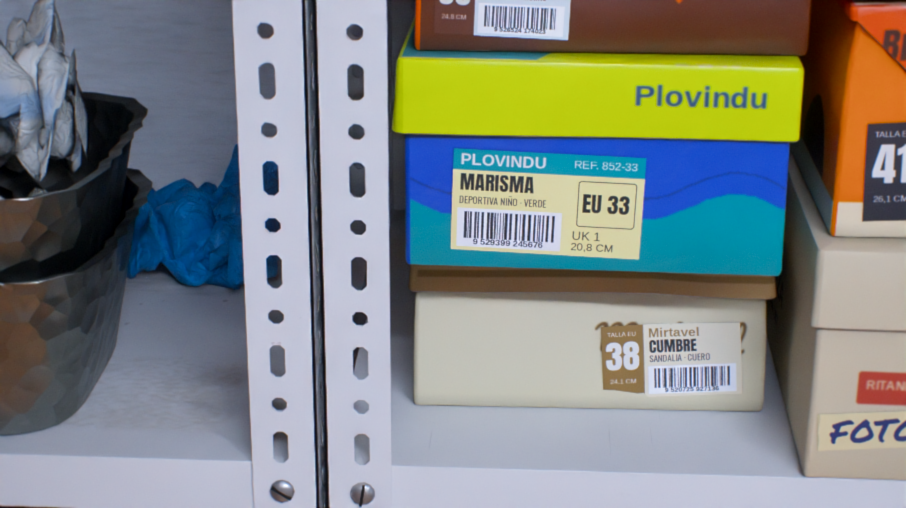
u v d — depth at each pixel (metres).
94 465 0.922
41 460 0.923
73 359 0.940
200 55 1.261
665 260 0.865
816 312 0.863
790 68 0.822
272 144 0.848
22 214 0.879
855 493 0.903
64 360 0.931
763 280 0.940
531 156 0.849
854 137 0.846
